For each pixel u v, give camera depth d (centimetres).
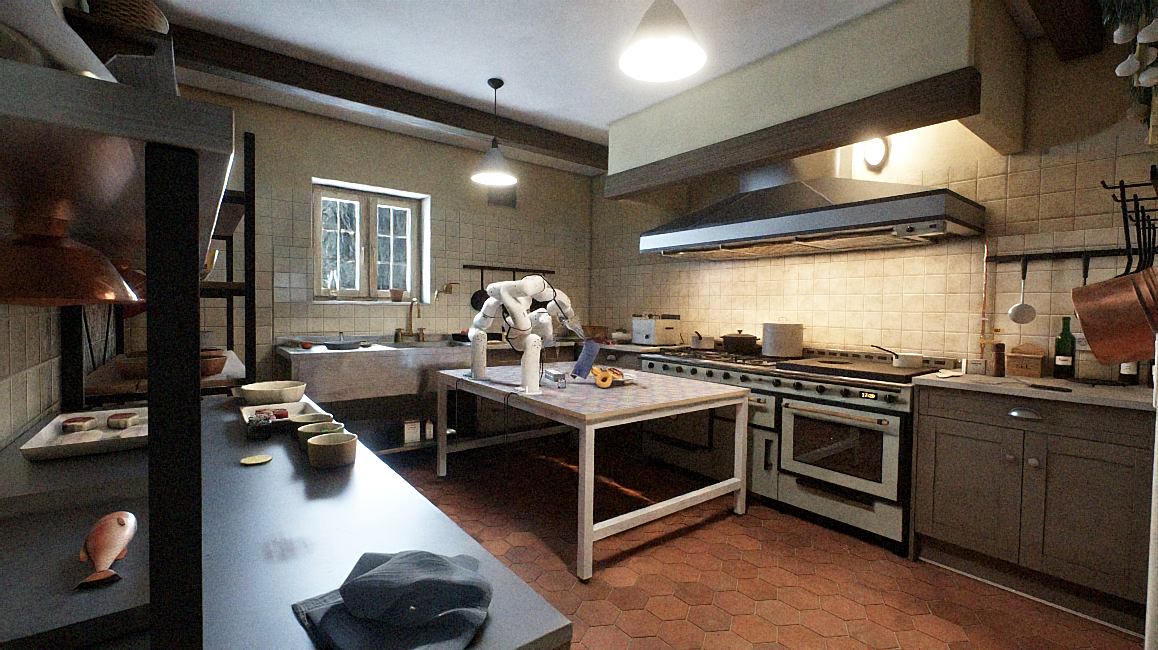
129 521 63.7
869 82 233.0
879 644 179.4
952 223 237.4
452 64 289.0
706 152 304.2
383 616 46.8
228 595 52.0
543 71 295.8
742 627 188.0
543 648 46.2
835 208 268.2
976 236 271.6
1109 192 232.1
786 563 236.0
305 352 308.3
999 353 240.7
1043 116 249.9
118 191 41.2
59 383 145.0
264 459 95.7
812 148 255.5
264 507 74.4
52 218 55.0
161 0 231.7
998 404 213.5
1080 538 194.0
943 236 275.6
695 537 261.6
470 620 46.3
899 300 300.8
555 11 235.6
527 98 334.6
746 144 282.2
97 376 173.6
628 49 152.7
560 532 264.9
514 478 346.9
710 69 290.2
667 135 332.4
